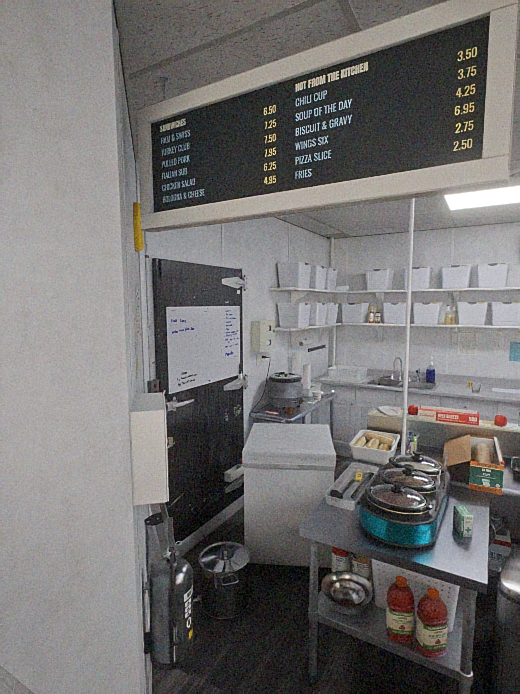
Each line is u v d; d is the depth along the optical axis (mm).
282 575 2736
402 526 1675
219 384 3234
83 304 1052
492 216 4020
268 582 2668
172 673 2012
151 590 1601
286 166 1315
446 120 1071
